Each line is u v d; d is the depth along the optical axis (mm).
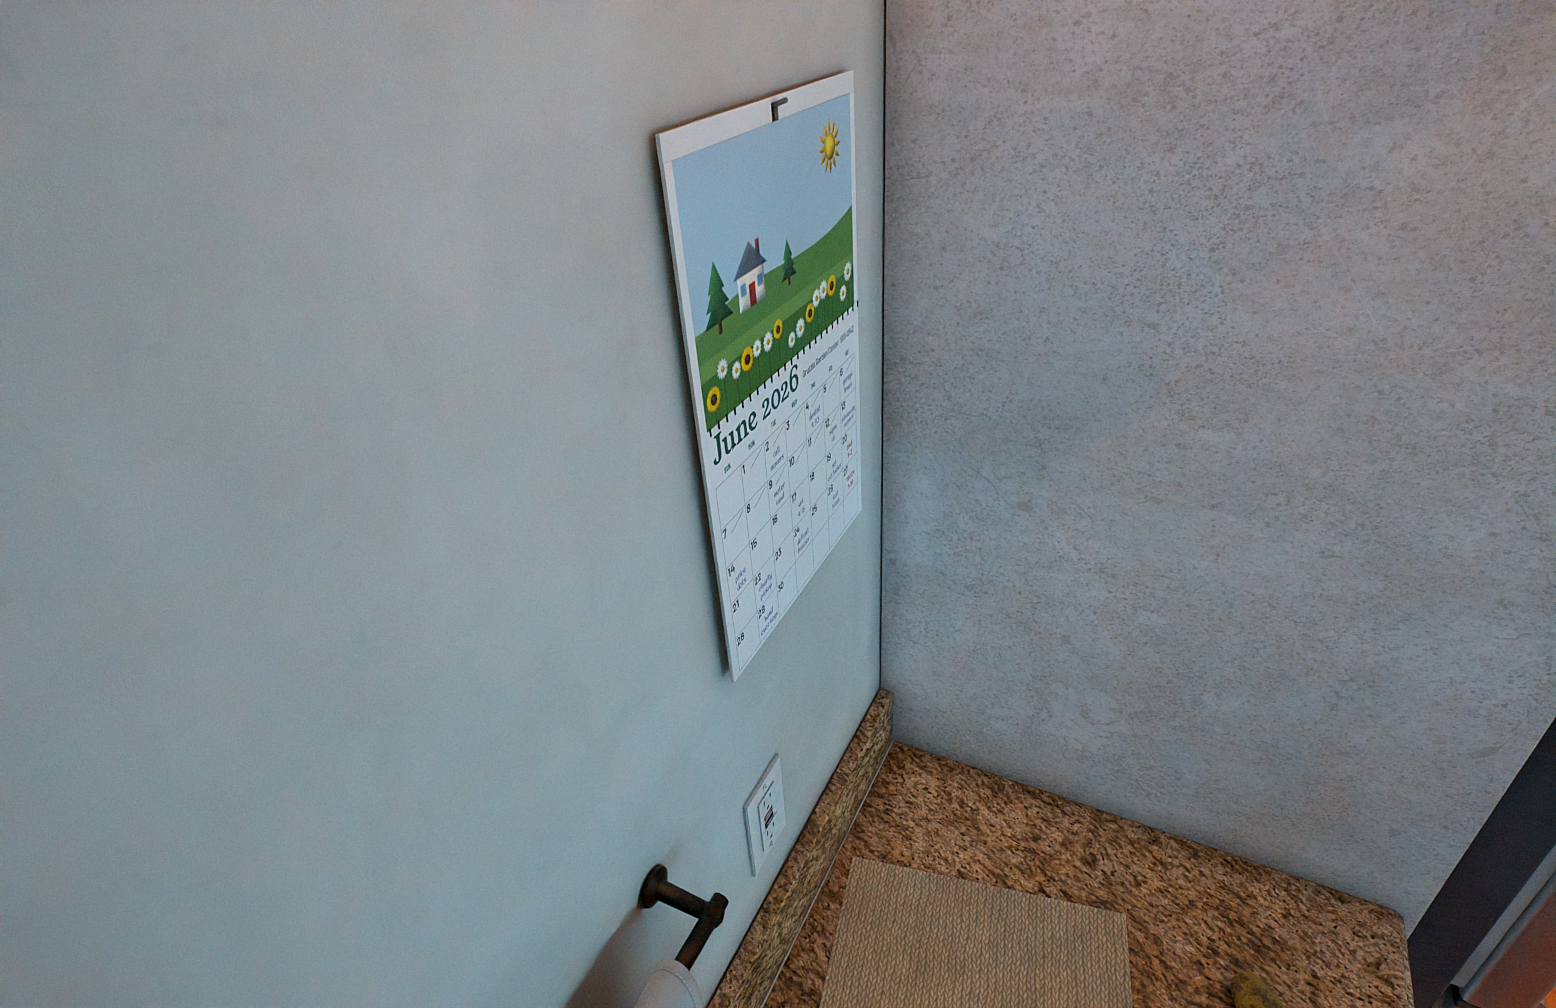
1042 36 666
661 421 536
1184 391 760
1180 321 730
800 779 938
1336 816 922
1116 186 698
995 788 1125
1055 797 1106
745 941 870
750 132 543
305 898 361
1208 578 845
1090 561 899
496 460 411
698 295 526
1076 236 734
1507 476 675
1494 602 730
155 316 263
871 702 1144
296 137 291
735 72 529
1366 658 811
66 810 269
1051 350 798
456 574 402
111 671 272
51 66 228
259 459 303
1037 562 932
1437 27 559
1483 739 799
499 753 459
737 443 613
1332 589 791
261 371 297
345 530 341
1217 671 896
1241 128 637
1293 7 587
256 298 290
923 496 958
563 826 530
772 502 688
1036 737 1073
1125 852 1032
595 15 408
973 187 753
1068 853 1037
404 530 369
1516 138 569
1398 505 725
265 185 285
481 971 484
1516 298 614
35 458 242
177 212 262
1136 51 643
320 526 331
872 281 820
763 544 688
